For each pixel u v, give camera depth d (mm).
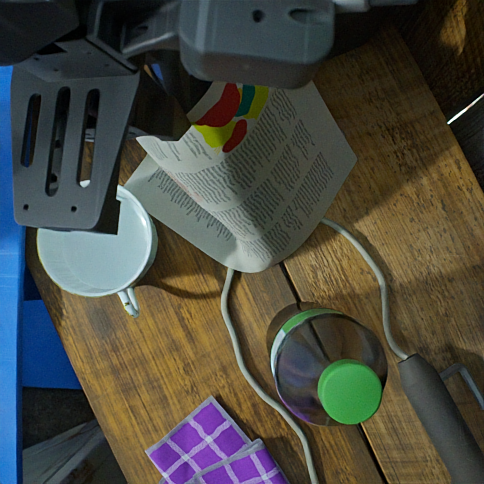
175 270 504
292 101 400
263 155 391
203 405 488
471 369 496
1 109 491
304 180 453
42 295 503
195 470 487
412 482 489
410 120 513
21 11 156
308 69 171
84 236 502
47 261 455
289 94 393
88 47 187
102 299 502
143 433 493
